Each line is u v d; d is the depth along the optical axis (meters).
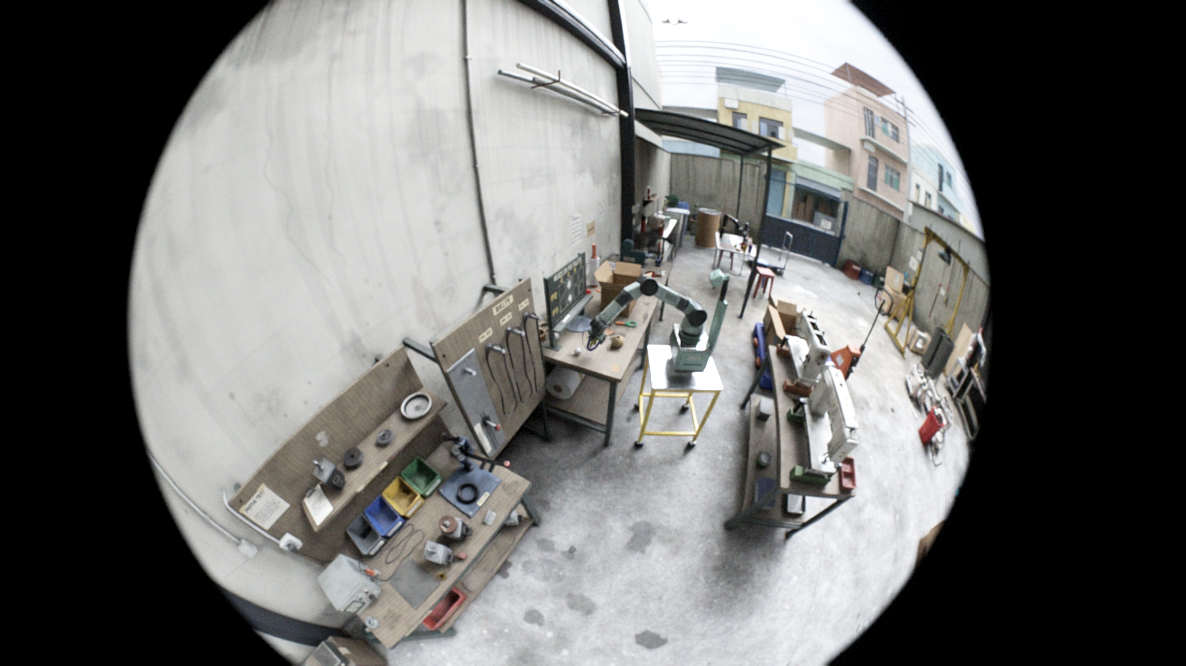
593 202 2.377
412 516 0.860
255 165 0.300
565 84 1.233
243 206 0.315
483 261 1.351
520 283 1.191
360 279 0.787
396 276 0.926
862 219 3.684
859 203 3.545
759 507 0.935
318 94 0.371
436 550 0.674
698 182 6.260
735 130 2.053
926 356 1.189
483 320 1.029
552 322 1.590
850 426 0.581
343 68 0.386
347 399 0.738
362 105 0.539
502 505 0.947
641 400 1.999
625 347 1.669
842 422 0.629
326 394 0.715
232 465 0.294
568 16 1.068
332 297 0.699
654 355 1.706
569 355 1.644
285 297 0.535
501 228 1.406
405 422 0.898
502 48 0.912
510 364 1.262
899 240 2.791
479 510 0.922
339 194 0.619
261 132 0.262
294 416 0.586
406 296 0.991
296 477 0.514
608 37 1.780
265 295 0.465
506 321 1.162
